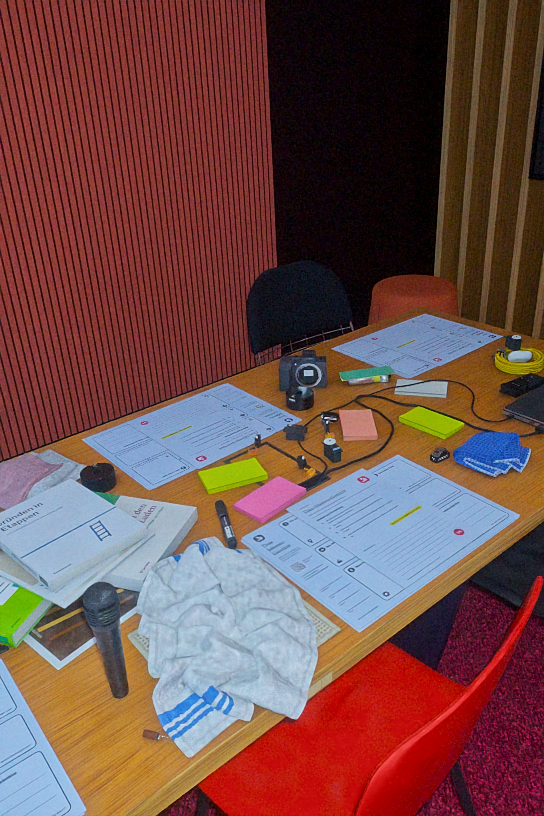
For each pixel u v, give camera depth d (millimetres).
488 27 3109
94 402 2774
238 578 1111
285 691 902
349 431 1535
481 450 1394
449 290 3369
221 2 2561
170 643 974
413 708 1220
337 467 1403
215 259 2926
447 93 3342
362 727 1197
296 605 1061
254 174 2912
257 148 2880
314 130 3042
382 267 3637
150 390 2932
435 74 3417
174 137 2618
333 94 3045
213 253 2909
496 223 3382
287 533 1233
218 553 1142
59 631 1043
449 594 1431
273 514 1282
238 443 1530
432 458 1423
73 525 1199
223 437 1558
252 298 2214
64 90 2309
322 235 3282
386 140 3348
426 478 1369
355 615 1044
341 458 1455
